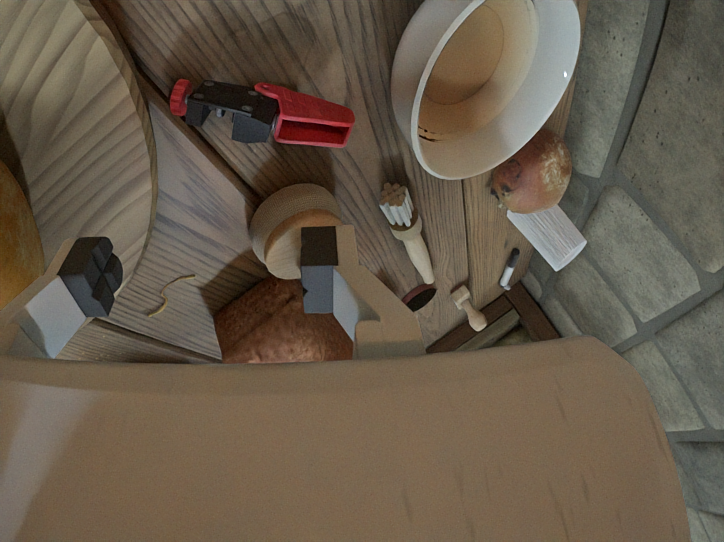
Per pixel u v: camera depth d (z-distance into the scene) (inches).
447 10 5.88
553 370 2.35
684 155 9.59
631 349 20.20
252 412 2.05
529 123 9.79
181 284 10.81
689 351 14.01
